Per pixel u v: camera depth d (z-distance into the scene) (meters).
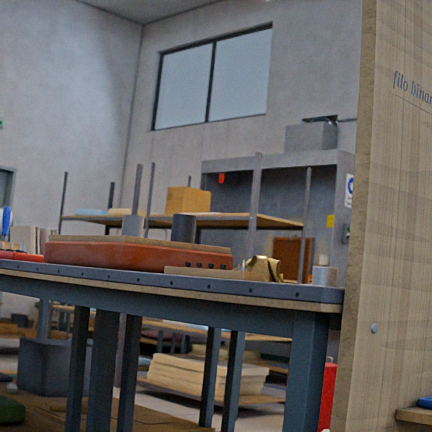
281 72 8.076
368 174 1.094
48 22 9.073
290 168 7.445
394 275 1.144
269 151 8.039
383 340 1.122
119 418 2.557
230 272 1.365
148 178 9.556
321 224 7.046
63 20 9.239
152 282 1.355
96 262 1.602
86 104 9.527
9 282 1.883
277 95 8.071
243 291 1.183
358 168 1.110
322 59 7.656
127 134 10.020
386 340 1.129
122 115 9.957
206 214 4.880
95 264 1.606
